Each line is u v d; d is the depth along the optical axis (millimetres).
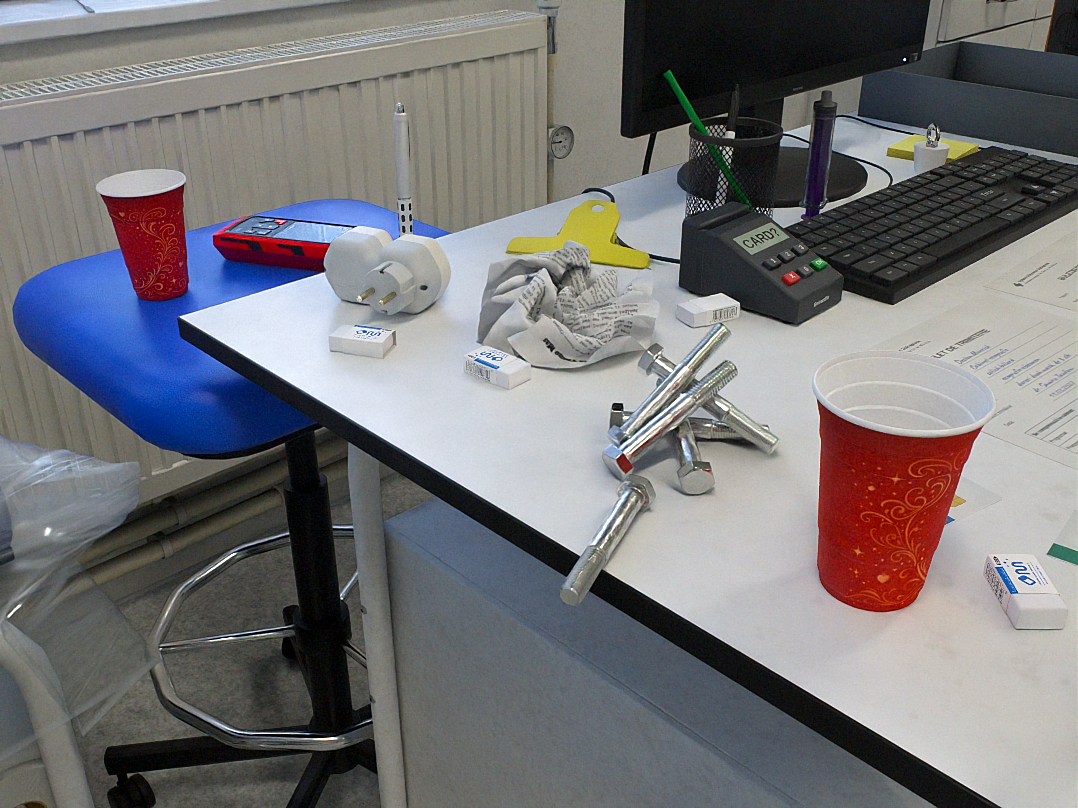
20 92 1345
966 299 866
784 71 1077
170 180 1041
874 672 489
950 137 1305
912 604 531
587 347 766
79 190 1397
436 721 959
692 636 520
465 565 869
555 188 2187
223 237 1108
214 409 893
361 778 1489
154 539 1767
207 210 1531
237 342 801
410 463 658
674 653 776
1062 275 910
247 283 1078
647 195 1109
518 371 732
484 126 1825
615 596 553
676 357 776
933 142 1155
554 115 2116
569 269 858
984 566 548
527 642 807
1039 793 428
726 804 698
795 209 1067
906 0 1189
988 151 1178
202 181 1511
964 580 547
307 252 1084
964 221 978
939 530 506
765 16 1026
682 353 781
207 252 1157
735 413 651
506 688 852
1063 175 1102
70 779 888
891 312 844
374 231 858
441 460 652
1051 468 641
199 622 1781
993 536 581
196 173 1501
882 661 495
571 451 661
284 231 1113
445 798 998
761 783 671
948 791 436
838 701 473
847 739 468
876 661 495
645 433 630
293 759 1520
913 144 1240
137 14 1481
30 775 930
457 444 669
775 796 663
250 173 1553
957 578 549
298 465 1206
